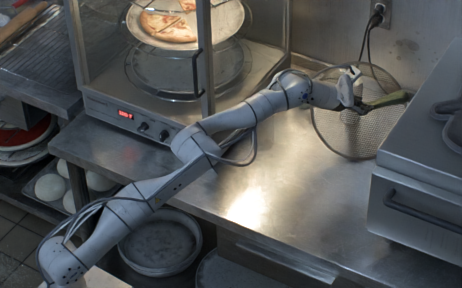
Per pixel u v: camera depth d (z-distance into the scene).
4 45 3.214
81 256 2.119
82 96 2.984
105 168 2.736
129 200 2.149
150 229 3.372
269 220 2.558
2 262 3.630
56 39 3.230
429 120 2.310
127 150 2.792
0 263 3.626
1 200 3.897
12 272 3.589
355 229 2.522
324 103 2.420
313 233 2.516
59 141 2.832
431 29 2.729
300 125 2.858
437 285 2.360
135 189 2.159
